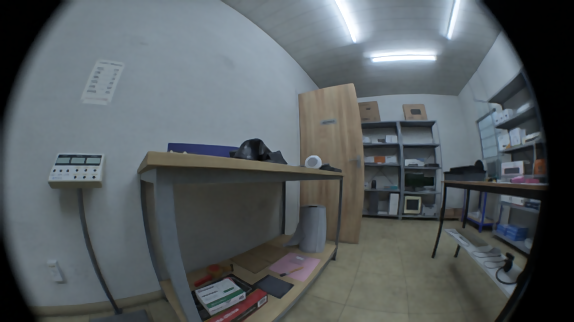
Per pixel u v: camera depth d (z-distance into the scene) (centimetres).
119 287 40.1
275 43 156.1
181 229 81.1
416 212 193.5
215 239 101.3
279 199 165.0
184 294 21.8
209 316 40.9
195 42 74.3
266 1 84.6
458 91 108.8
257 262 102.2
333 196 174.9
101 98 35.7
